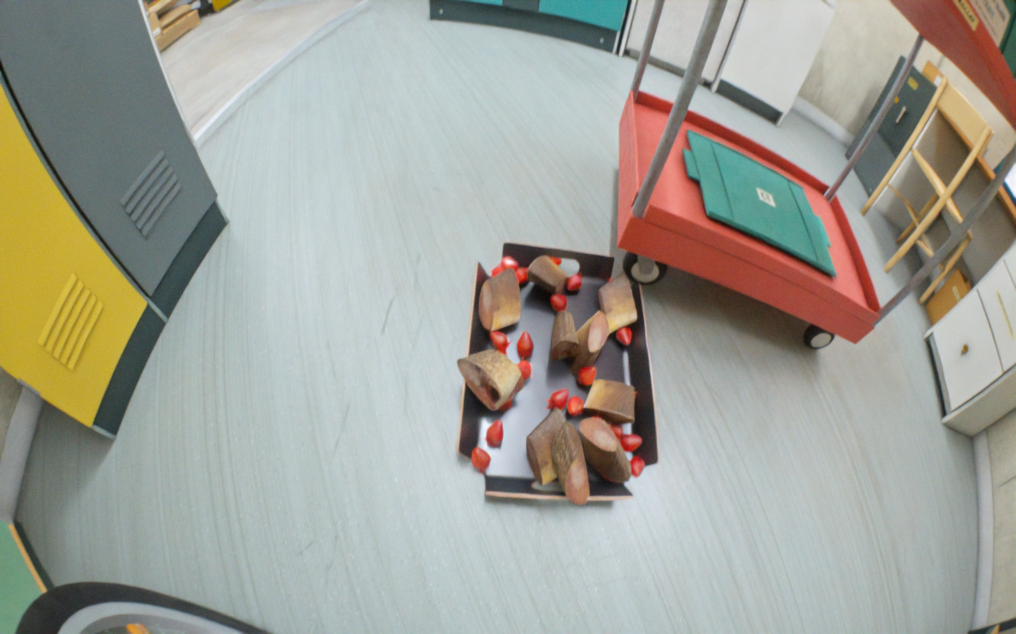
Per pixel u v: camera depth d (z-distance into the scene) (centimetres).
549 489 57.9
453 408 63.7
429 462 59.1
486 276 74.6
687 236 59.4
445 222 83.7
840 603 42.4
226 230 80.7
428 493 56.6
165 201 57.4
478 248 80.6
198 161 63.7
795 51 101.3
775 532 52.9
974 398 45.6
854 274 61.5
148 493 49.0
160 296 63.6
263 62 132.7
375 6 167.6
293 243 79.1
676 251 62.8
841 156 141.7
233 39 158.5
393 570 50.3
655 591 49.4
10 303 23.2
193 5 204.3
